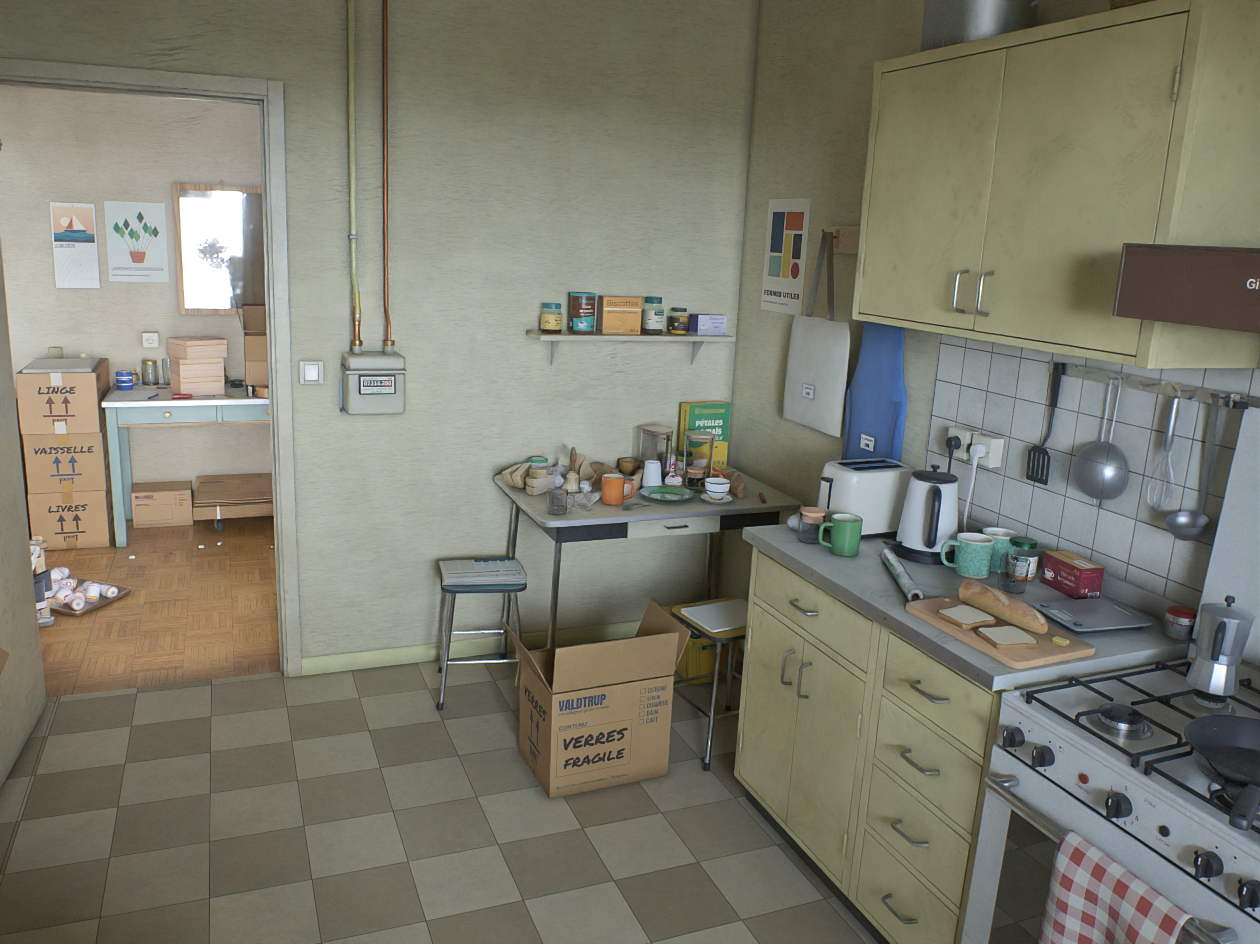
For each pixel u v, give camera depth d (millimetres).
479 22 3353
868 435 3089
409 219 3420
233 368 5501
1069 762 1718
